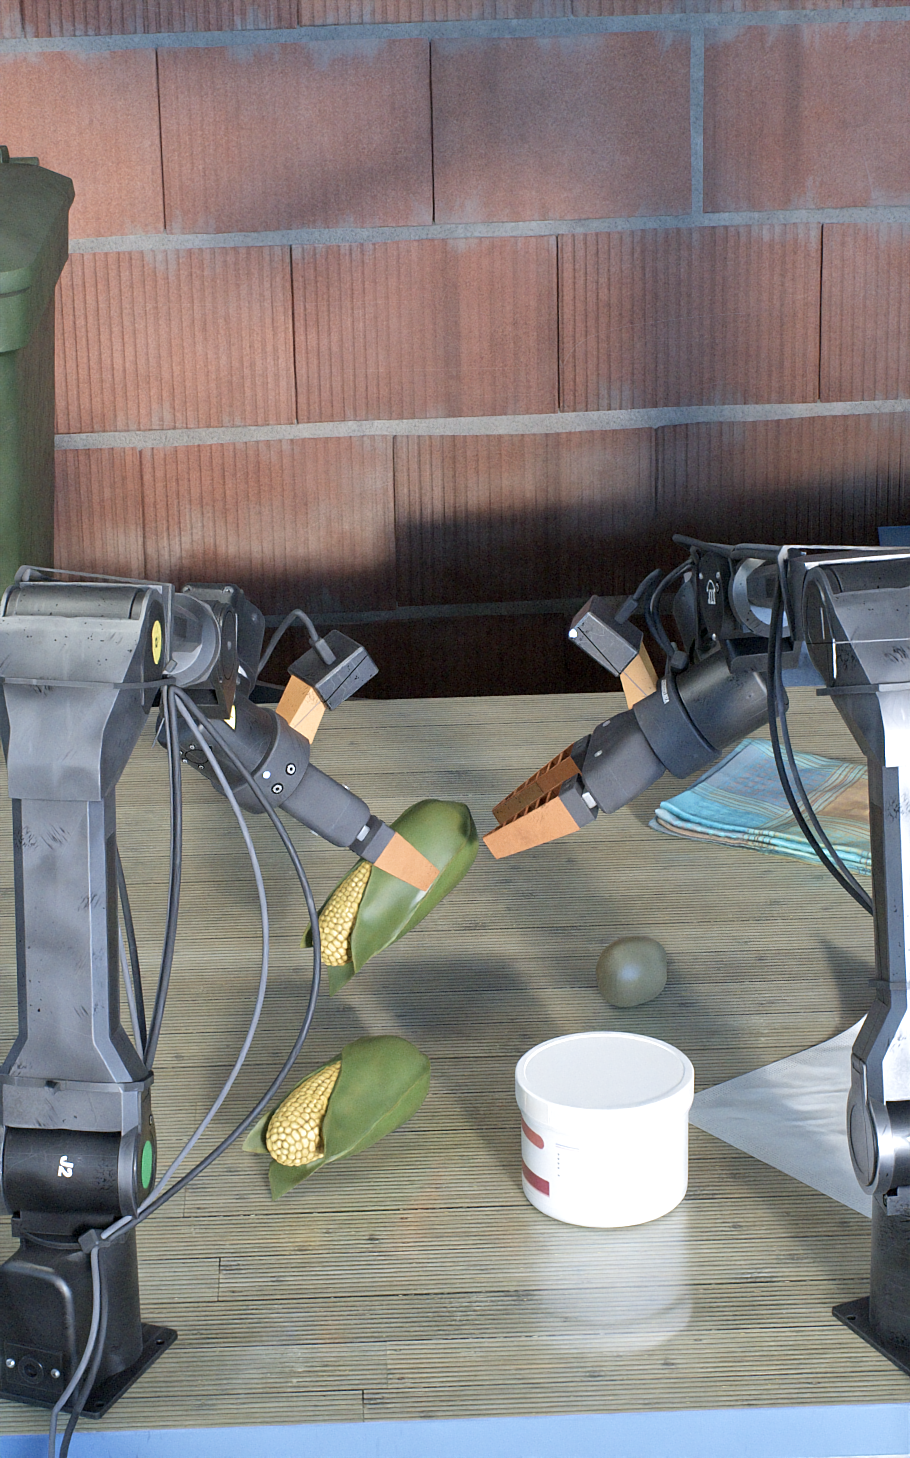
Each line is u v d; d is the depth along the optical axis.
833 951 2.481
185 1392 1.964
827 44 4.392
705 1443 1.942
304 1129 2.160
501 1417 1.933
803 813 2.689
